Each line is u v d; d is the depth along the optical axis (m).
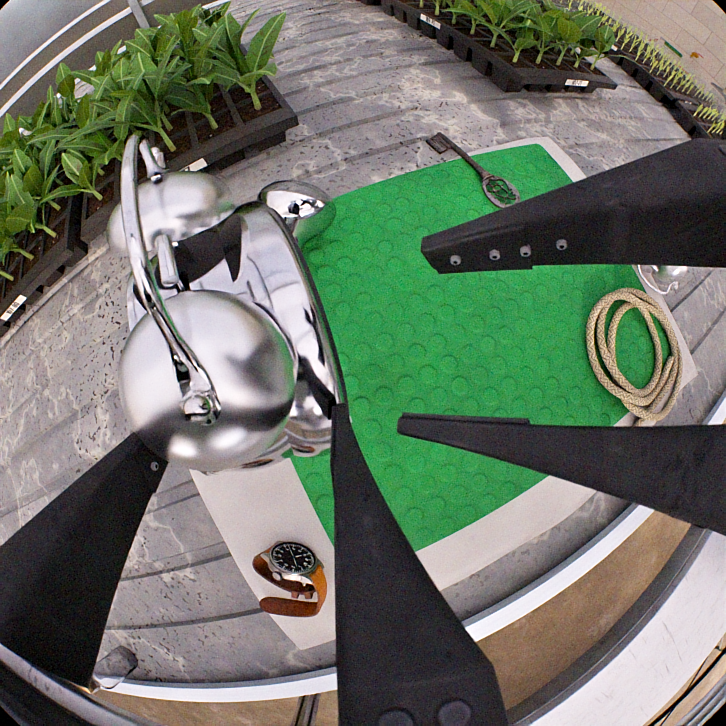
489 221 0.066
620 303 0.294
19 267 0.280
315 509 0.263
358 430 0.277
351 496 0.060
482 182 0.329
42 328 0.317
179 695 0.190
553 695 0.207
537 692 0.230
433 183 0.329
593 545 0.225
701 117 0.346
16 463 0.276
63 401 0.293
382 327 0.295
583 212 0.052
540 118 0.367
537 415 0.273
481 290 0.300
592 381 0.277
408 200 0.324
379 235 0.315
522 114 0.366
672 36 0.756
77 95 0.501
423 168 0.334
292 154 0.350
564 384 0.278
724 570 0.194
